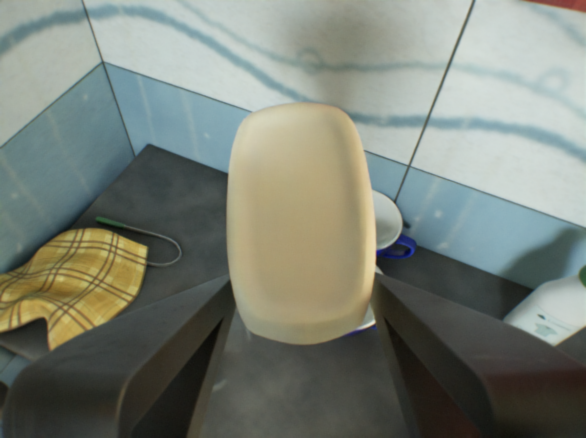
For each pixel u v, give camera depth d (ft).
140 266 1.898
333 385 1.672
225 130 2.026
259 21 1.512
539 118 1.358
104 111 2.149
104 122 2.179
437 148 1.608
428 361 0.305
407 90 1.478
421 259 2.024
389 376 1.703
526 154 1.473
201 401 0.363
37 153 1.851
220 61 1.722
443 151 1.607
